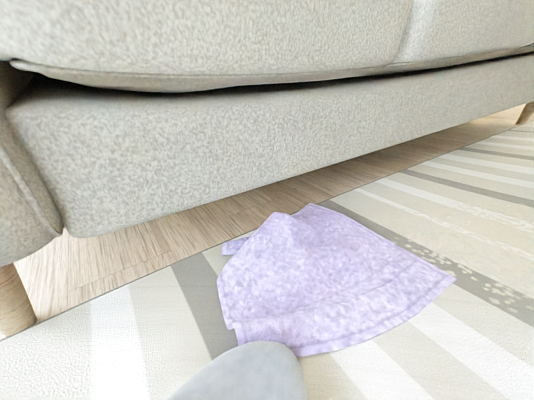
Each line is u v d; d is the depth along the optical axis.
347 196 0.689
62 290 0.424
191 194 0.371
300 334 0.322
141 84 0.282
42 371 0.320
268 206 0.652
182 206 0.372
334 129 0.504
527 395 0.307
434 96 0.673
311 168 0.515
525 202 0.660
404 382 0.302
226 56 0.291
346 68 0.418
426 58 0.530
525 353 0.343
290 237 0.433
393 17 0.424
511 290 0.423
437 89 0.666
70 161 0.275
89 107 0.273
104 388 0.299
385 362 0.317
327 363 0.312
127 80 0.269
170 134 0.318
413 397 0.291
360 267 0.439
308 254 0.412
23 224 0.263
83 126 0.269
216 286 0.409
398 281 0.418
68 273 0.455
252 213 0.620
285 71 0.350
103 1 0.222
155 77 0.269
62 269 0.464
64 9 0.213
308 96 0.433
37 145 0.260
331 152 0.530
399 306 0.378
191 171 0.356
